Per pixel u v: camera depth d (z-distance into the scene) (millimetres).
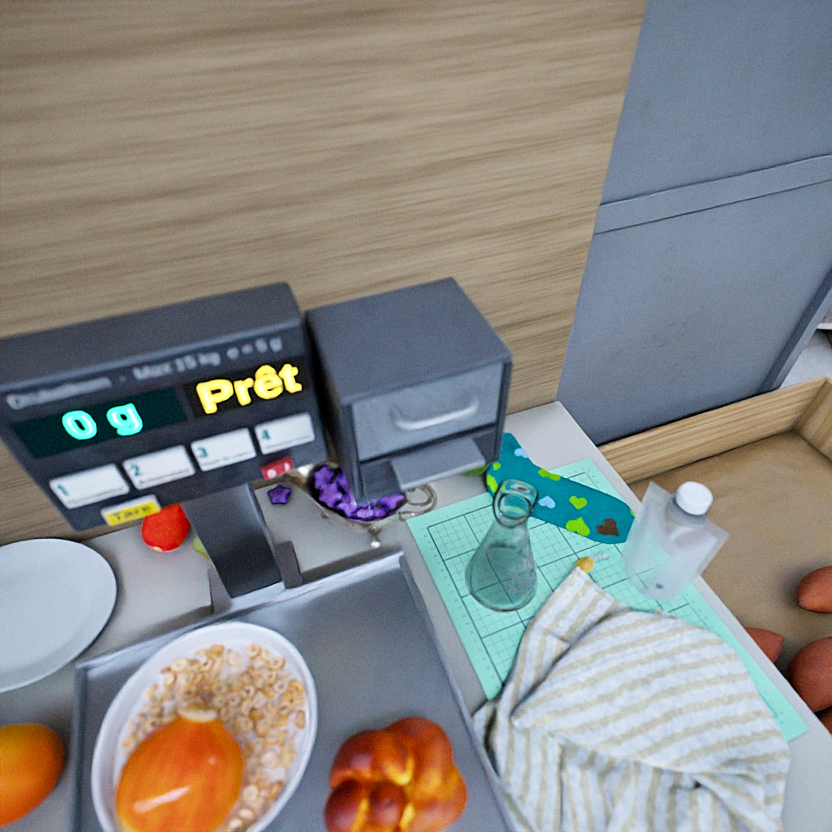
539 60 514
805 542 1051
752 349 1114
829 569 954
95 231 477
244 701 468
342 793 436
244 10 415
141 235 492
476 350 438
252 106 457
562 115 557
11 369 381
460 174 560
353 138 500
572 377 970
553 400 867
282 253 548
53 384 379
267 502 744
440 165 546
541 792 505
